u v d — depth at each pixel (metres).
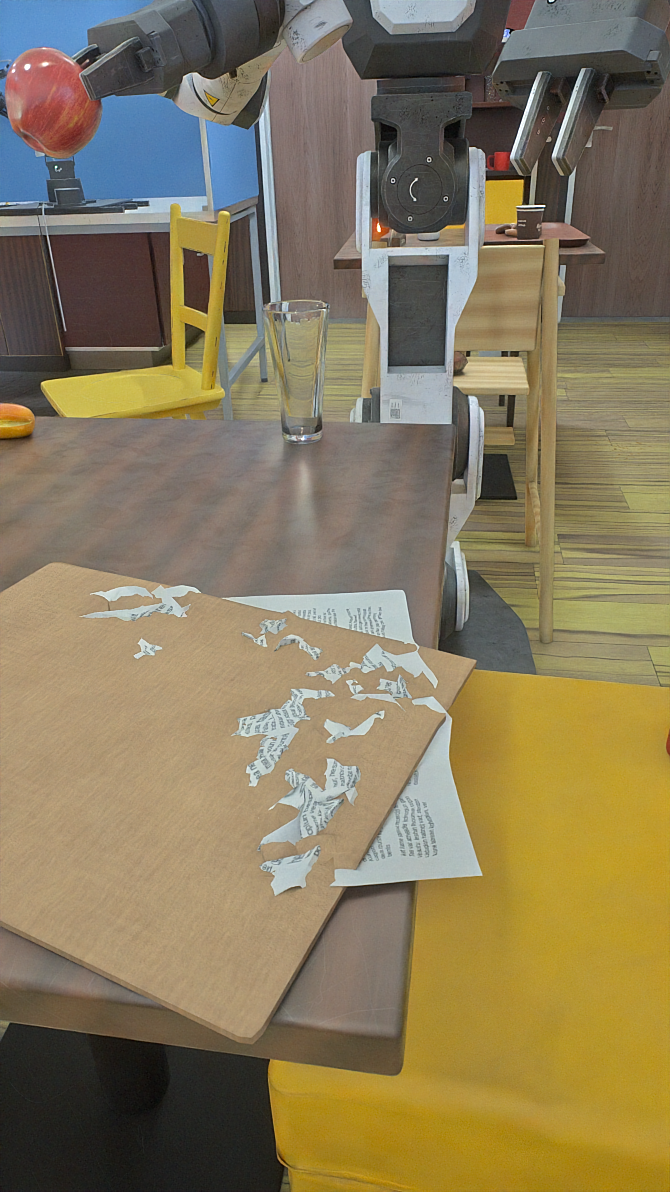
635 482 2.658
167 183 3.551
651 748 0.829
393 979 0.305
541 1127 0.525
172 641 0.505
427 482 0.738
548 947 0.631
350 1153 0.583
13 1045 1.043
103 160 3.531
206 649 0.498
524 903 0.668
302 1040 0.296
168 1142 0.936
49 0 3.262
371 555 0.613
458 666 0.475
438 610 0.543
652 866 0.697
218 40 0.719
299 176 4.799
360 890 0.341
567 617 1.937
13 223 2.877
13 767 0.409
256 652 0.493
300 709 0.441
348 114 4.607
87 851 0.359
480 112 4.368
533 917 0.656
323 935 0.323
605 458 2.858
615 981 0.604
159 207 3.034
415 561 0.602
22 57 0.651
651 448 2.932
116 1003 0.303
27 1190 0.898
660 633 1.863
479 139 4.430
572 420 3.243
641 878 0.686
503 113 4.355
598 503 2.518
